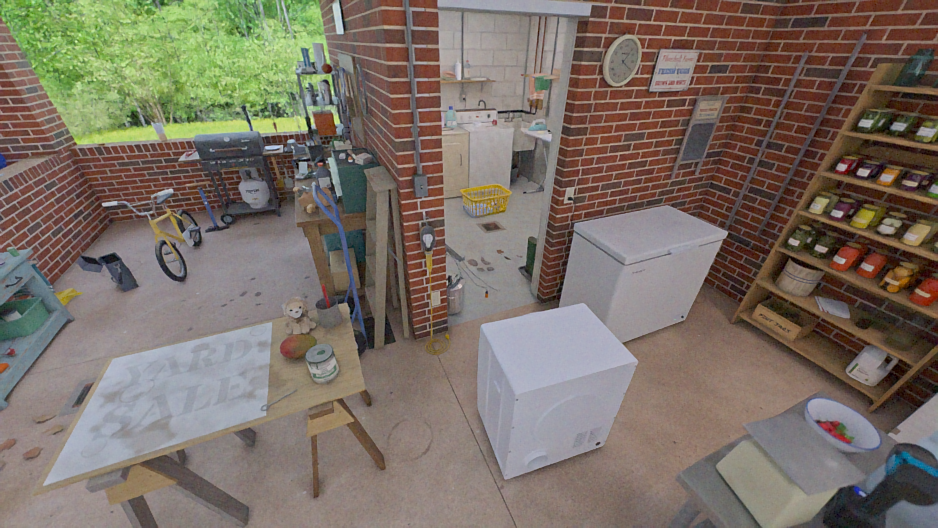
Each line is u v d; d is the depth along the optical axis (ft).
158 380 4.621
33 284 8.244
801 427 2.843
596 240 7.502
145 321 9.034
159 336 8.593
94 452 3.809
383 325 8.090
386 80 5.606
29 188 10.177
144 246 12.242
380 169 7.295
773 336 8.515
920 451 2.487
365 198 8.000
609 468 6.120
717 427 6.823
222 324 8.996
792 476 2.515
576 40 6.634
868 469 3.275
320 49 13.093
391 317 9.351
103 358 7.975
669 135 8.532
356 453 6.255
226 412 4.247
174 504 5.517
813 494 2.421
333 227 8.238
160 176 13.603
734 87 8.591
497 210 15.452
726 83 8.411
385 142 6.822
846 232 7.699
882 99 6.602
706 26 7.349
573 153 7.634
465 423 6.790
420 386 7.498
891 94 6.641
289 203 15.687
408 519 5.407
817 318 8.509
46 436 6.407
